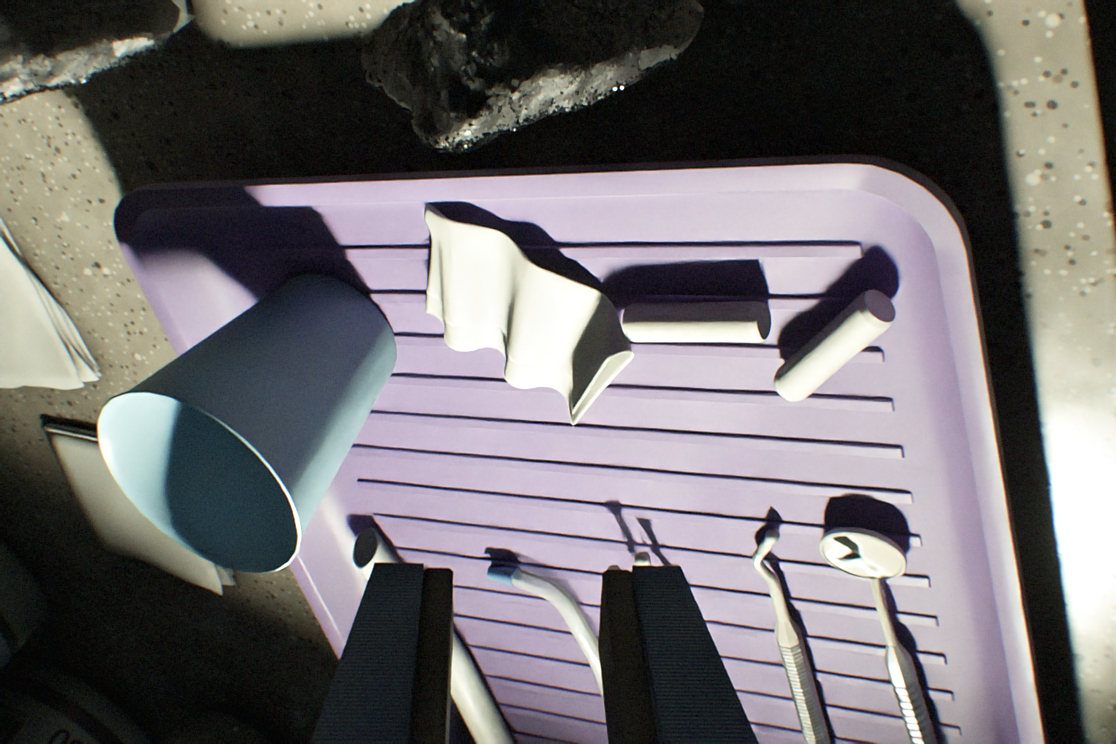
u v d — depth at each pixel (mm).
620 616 91
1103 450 343
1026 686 373
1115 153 306
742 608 435
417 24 269
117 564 604
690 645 87
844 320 338
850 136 320
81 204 461
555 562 462
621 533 438
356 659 84
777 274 350
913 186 296
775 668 444
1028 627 363
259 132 404
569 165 361
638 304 370
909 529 383
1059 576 374
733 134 334
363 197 369
